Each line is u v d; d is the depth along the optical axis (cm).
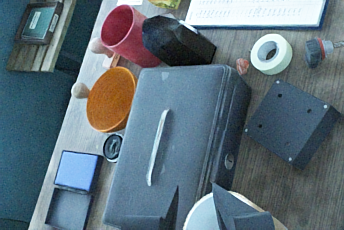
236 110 61.5
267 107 58.6
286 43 61.9
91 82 91.0
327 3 61.4
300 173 56.6
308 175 55.8
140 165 63.4
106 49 84.7
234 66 68.7
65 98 248.2
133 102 68.8
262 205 58.6
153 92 66.4
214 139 57.9
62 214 83.7
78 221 80.2
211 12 73.8
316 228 53.2
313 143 54.8
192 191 56.4
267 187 58.9
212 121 58.1
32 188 238.0
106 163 80.5
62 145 90.6
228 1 72.1
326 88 57.9
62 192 85.7
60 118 246.9
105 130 75.1
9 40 221.3
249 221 22.1
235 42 70.1
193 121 59.7
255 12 67.9
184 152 59.0
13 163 228.7
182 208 56.4
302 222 54.5
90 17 255.7
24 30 214.7
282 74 62.8
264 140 57.3
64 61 245.6
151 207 25.8
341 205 52.2
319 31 61.2
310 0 62.2
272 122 57.4
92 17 256.7
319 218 53.3
